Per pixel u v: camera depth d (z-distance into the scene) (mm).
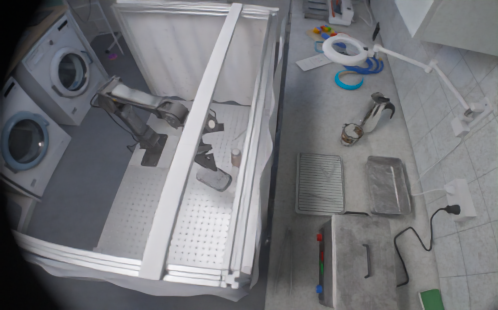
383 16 1606
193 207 1014
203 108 556
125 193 1017
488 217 658
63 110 1839
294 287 782
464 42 594
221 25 932
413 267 842
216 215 1004
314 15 1657
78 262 371
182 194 450
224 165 1132
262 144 1212
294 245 858
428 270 838
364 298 601
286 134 1118
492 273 599
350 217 720
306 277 802
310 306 753
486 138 704
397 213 886
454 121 822
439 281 815
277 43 2929
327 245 737
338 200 961
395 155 1105
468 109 732
